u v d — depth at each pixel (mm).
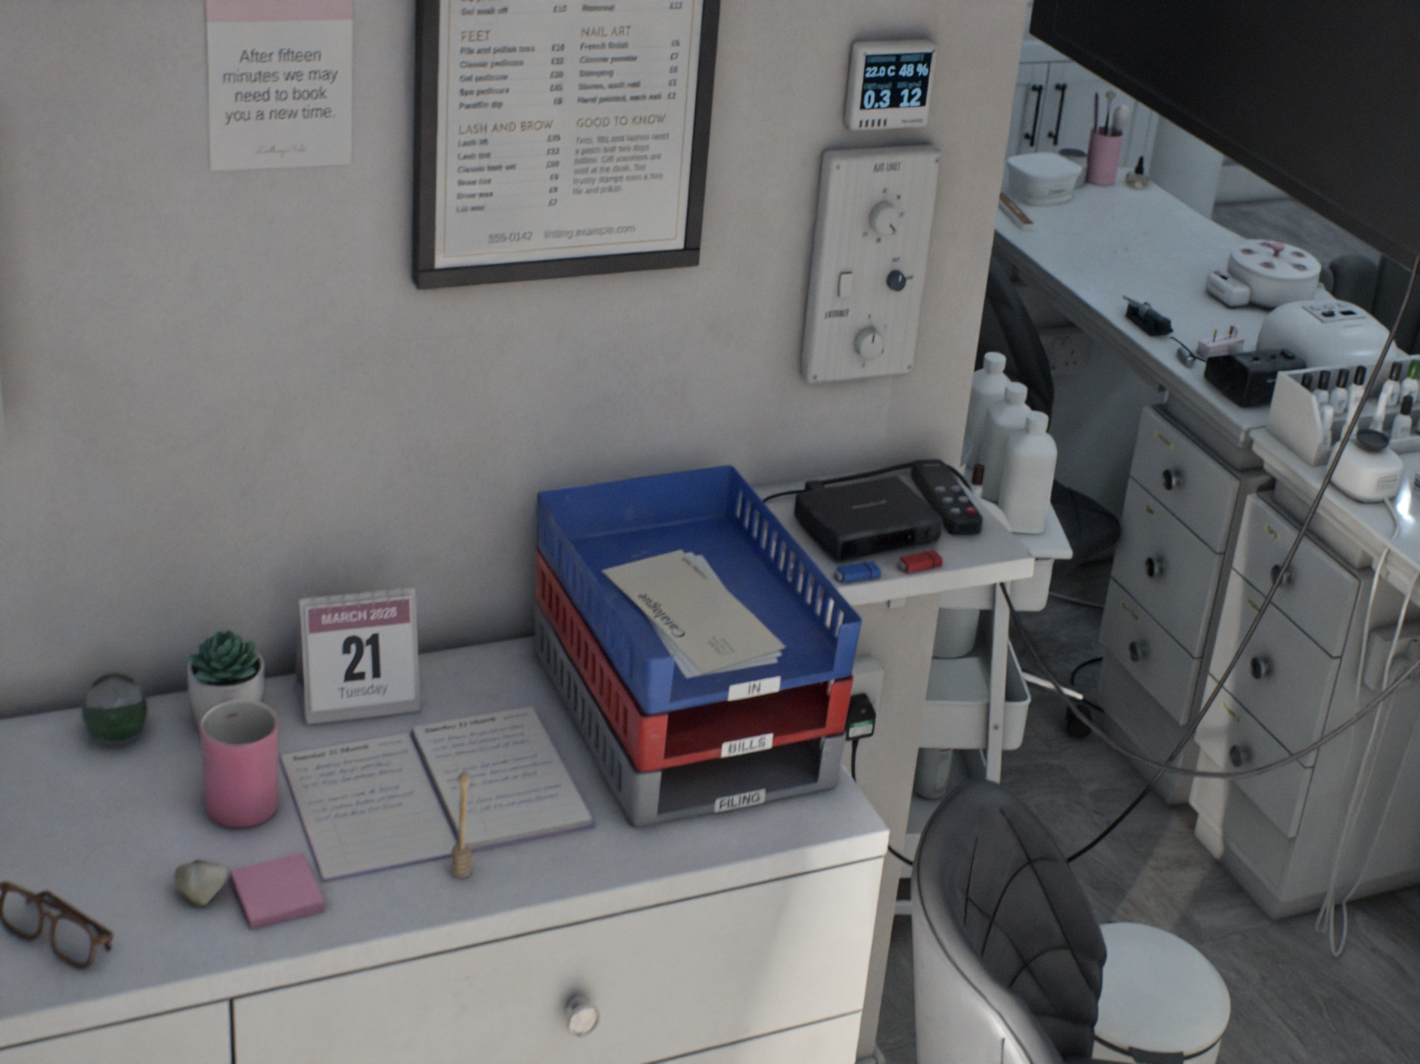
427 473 2277
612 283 2267
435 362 2220
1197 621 3636
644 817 2112
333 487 2236
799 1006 2220
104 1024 1856
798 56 2236
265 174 2048
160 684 2257
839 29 2242
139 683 2245
